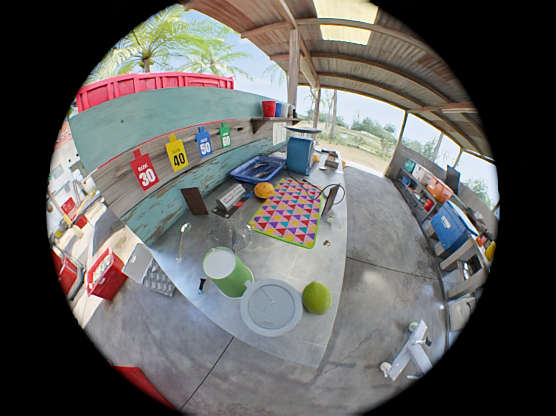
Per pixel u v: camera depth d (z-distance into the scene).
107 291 0.374
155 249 0.281
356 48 0.569
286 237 0.346
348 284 0.877
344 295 0.805
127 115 0.119
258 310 0.129
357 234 1.316
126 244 0.994
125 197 0.189
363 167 3.264
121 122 0.113
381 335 0.436
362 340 0.463
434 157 3.236
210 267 0.173
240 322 0.178
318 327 0.168
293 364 0.415
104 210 1.480
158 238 0.314
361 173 2.836
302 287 0.241
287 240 0.338
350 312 0.679
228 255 0.193
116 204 0.165
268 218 0.403
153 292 0.686
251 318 0.118
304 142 0.564
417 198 1.711
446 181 1.466
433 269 0.686
